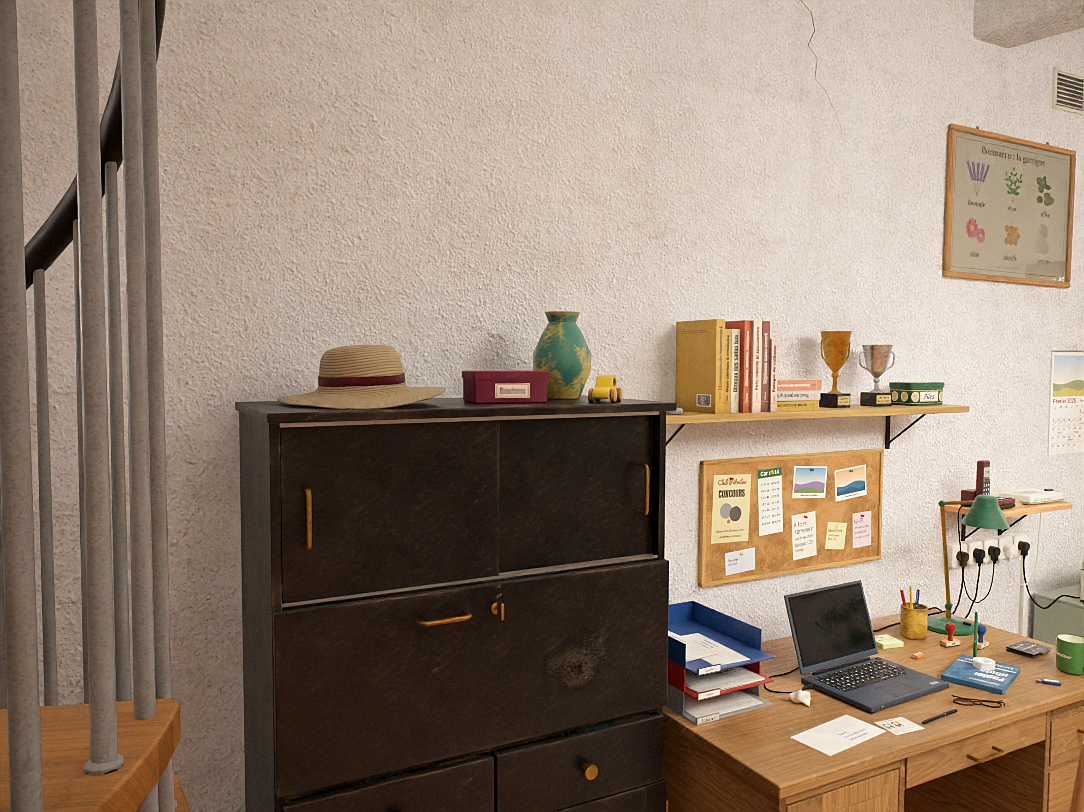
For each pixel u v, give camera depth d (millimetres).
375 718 1591
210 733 1862
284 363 1897
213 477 1838
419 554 1645
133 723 834
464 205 2085
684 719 2042
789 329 2623
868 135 2744
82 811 672
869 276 2780
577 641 1798
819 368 2693
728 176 2476
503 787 1730
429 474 1646
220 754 1875
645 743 1898
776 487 2608
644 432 1908
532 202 2174
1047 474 3314
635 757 1887
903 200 2840
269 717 1558
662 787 1928
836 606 2398
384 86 1974
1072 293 3332
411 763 1630
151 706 847
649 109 2332
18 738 623
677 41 2365
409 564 1636
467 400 1852
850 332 2548
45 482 1317
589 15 2226
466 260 2095
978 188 3008
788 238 2601
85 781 719
